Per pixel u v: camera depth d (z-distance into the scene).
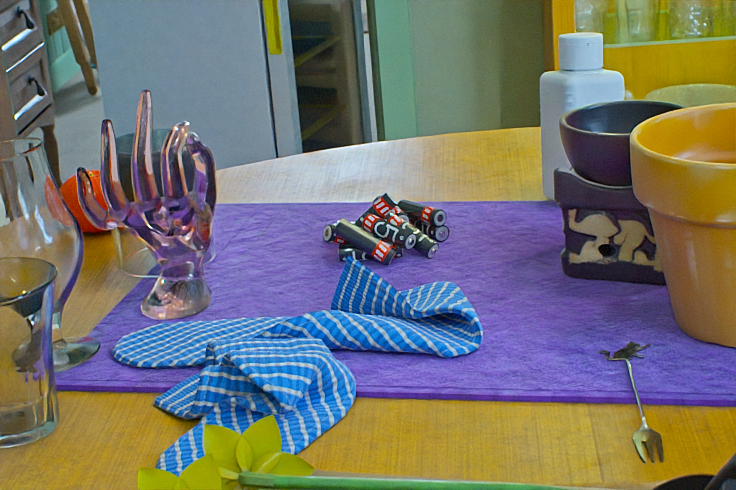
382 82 2.724
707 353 0.893
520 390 0.865
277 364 0.843
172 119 3.104
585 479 0.767
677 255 0.887
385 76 2.719
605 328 0.942
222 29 2.988
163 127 3.118
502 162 1.329
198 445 0.830
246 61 2.996
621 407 0.842
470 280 1.043
